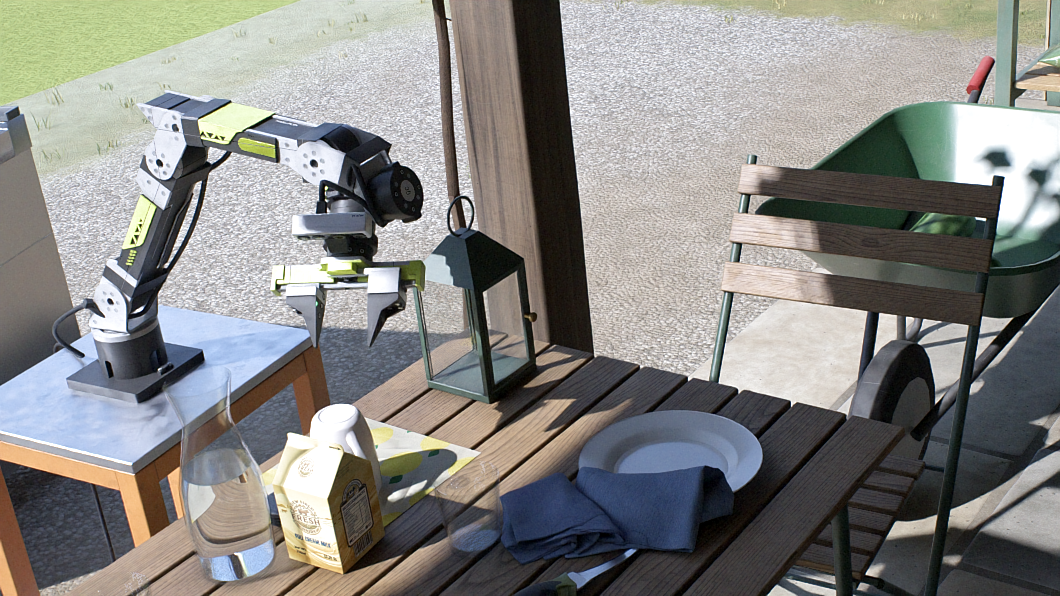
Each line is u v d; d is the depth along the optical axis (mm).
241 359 2051
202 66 6664
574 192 2419
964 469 2906
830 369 3349
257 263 4347
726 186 4516
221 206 4854
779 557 1510
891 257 2180
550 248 2387
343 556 1561
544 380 1930
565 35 6461
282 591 1553
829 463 1666
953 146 3242
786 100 5246
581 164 4850
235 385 1978
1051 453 2925
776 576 1484
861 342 3456
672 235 4193
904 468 2106
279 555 1615
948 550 2667
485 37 2248
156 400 1962
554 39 2297
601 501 1603
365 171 1679
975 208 2127
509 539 1572
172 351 2066
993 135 3194
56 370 2085
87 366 2051
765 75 5562
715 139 4937
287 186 4971
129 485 1829
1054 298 3559
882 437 1706
